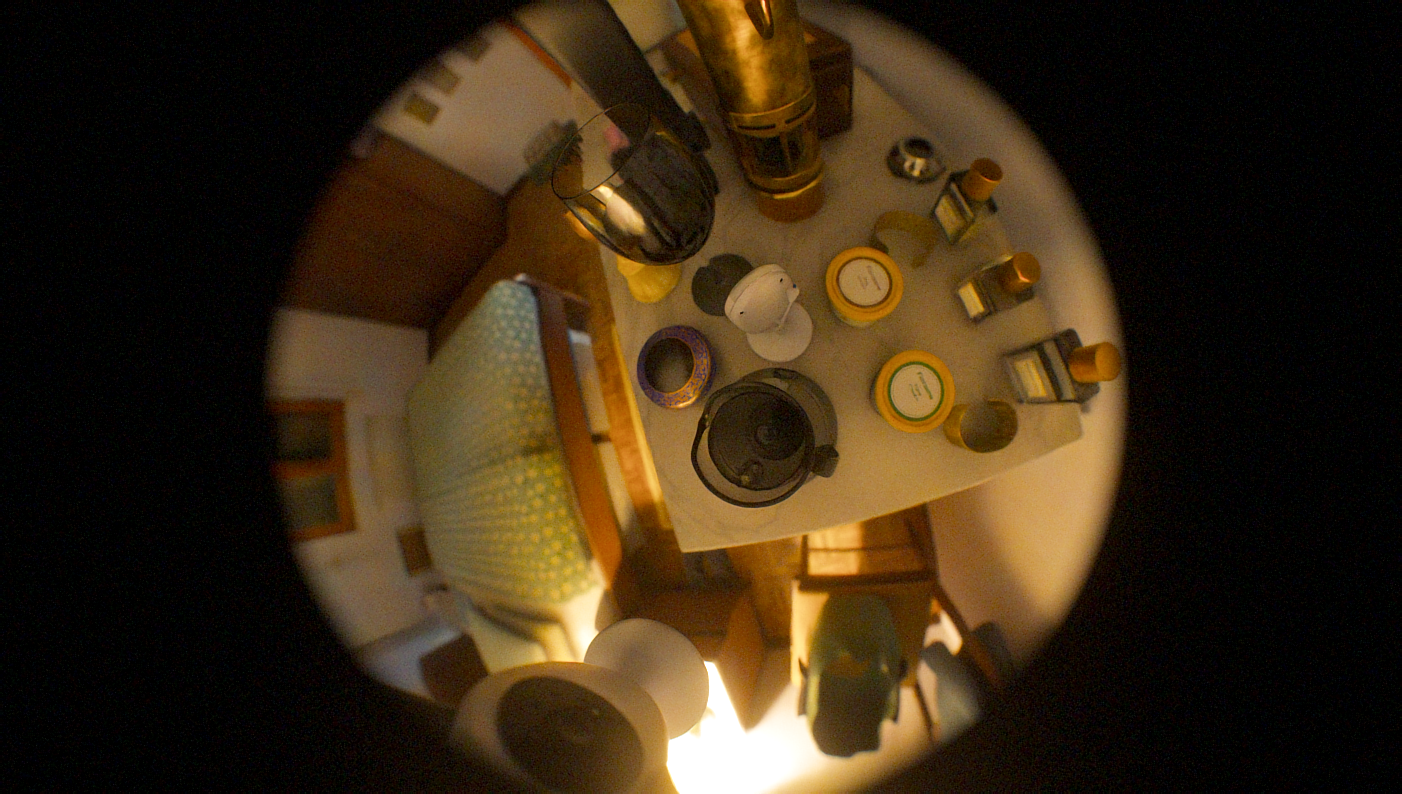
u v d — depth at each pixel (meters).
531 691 0.052
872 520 0.964
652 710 0.072
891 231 0.244
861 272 0.217
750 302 0.196
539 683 0.057
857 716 0.469
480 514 1.020
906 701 0.515
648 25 0.332
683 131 0.204
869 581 0.604
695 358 0.293
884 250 0.229
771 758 0.491
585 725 0.050
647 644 0.115
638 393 0.365
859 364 0.262
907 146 0.227
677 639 0.117
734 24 0.089
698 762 0.526
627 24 0.323
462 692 0.804
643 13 0.305
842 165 0.262
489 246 1.981
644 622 0.124
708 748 0.576
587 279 1.582
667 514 1.321
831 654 0.417
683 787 0.361
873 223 0.252
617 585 1.053
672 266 0.336
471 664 1.040
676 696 0.098
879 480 0.250
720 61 0.117
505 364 0.992
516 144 1.638
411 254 1.627
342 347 1.718
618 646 0.116
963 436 0.216
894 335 0.247
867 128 0.245
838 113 0.226
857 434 0.261
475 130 1.367
